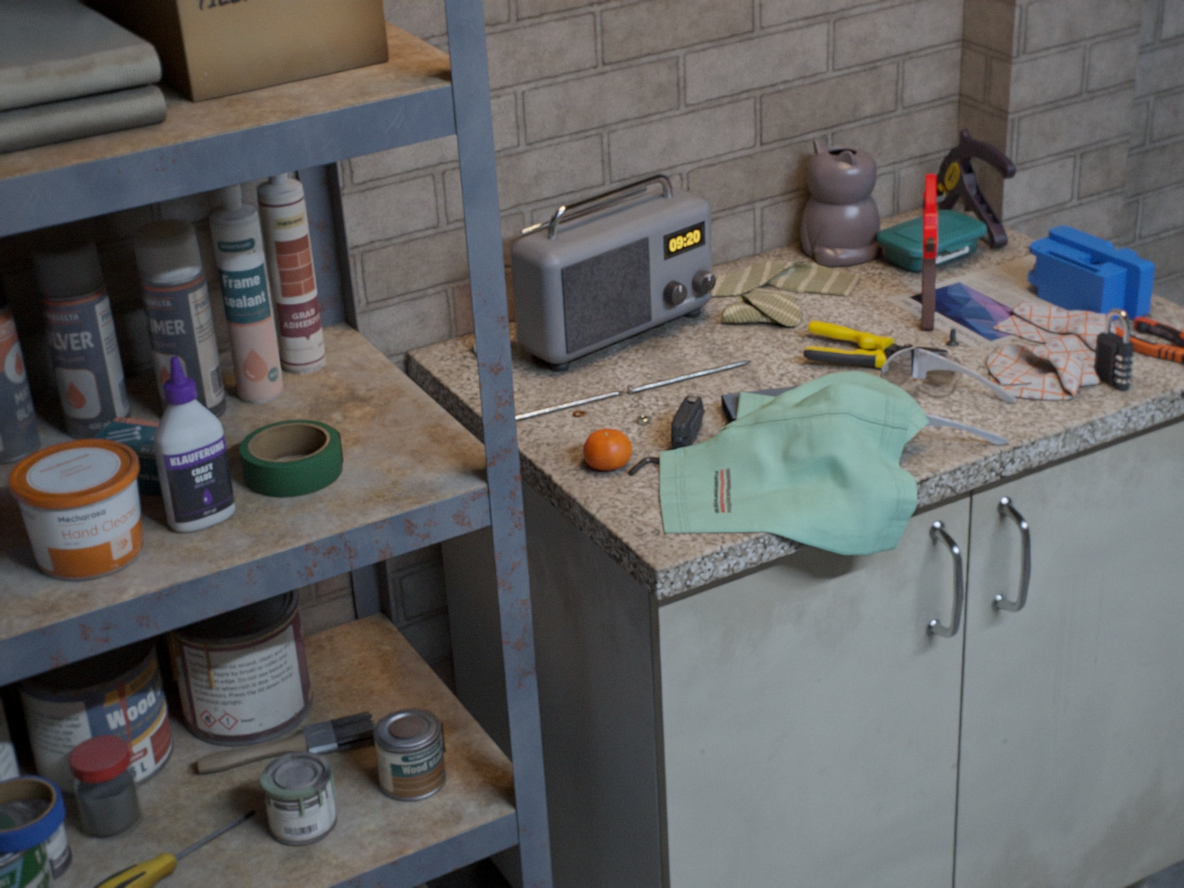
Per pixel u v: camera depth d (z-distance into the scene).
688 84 2.357
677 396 2.162
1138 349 2.192
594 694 2.127
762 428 1.993
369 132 1.667
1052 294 2.316
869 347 2.229
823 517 1.918
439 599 2.491
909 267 2.423
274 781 2.040
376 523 1.838
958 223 2.456
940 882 2.324
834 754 2.135
